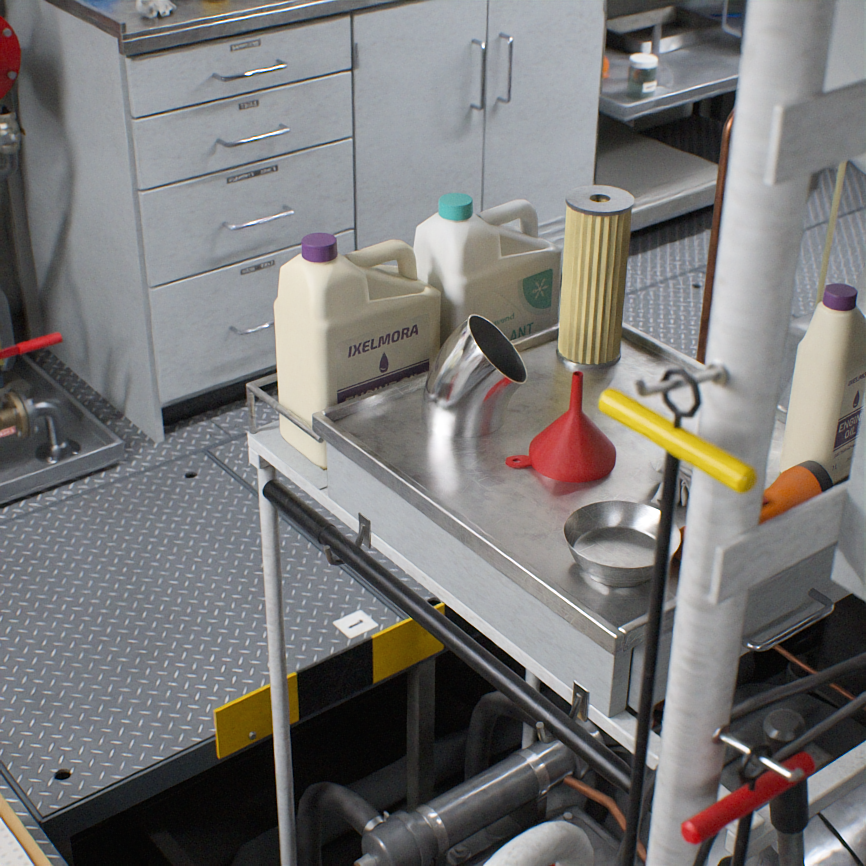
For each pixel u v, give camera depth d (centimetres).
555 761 236.3
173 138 282.2
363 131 308.9
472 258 190.9
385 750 300.8
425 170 323.6
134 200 284.9
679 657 93.9
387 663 255.6
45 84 300.1
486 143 331.0
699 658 92.8
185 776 238.0
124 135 278.4
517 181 341.8
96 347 322.8
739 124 76.3
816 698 253.4
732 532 87.7
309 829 245.4
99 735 239.1
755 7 73.1
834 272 384.8
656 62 358.0
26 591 270.5
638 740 94.4
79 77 286.2
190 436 315.6
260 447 197.0
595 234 183.4
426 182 325.2
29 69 304.2
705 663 92.8
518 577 155.3
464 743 292.8
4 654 255.7
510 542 160.5
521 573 154.7
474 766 268.7
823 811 231.1
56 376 336.8
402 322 186.8
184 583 272.7
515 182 341.5
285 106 294.5
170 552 280.7
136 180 283.3
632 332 198.5
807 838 228.0
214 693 247.6
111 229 296.7
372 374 187.5
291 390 189.6
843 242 400.5
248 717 240.1
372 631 261.5
